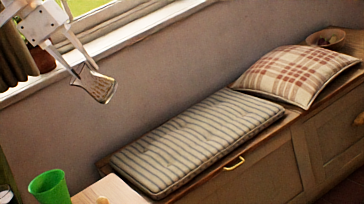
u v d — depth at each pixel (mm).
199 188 1618
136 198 1120
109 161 1805
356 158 2036
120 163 1745
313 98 1776
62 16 1023
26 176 1781
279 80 1852
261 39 2204
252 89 1934
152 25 1878
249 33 2160
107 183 1209
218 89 2145
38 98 1734
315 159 1901
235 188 1715
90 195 1186
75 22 1903
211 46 2070
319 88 1808
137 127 1976
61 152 1830
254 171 1744
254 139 1708
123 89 1901
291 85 1814
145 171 1647
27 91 1679
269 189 1807
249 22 2145
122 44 1822
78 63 1753
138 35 1848
